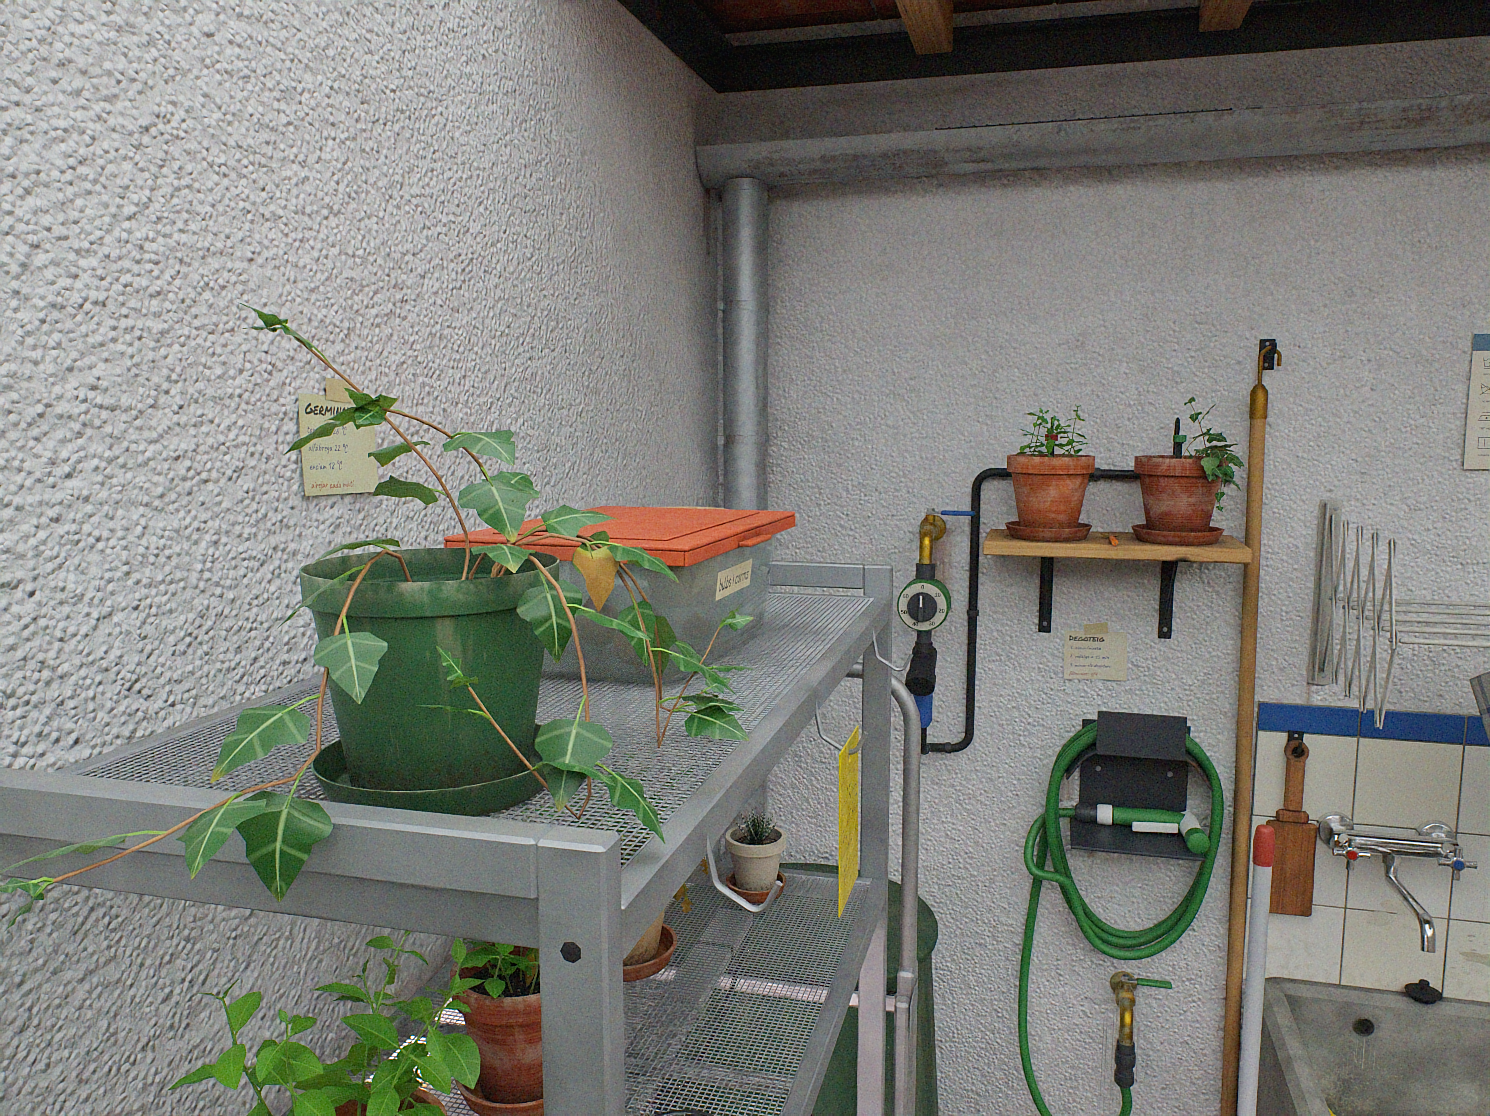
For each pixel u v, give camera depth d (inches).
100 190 28.46
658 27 65.70
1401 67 67.31
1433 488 69.85
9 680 26.44
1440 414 69.22
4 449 26.11
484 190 47.33
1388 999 72.81
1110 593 75.75
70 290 27.69
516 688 23.81
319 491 37.08
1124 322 73.24
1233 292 71.32
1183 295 72.13
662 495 70.20
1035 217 73.80
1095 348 73.94
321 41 36.64
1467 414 68.66
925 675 73.05
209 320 32.26
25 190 26.41
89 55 27.98
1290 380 71.17
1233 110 65.05
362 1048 28.61
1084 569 76.03
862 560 79.91
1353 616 72.05
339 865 19.57
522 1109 33.94
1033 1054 81.51
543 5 51.97
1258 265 70.75
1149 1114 79.86
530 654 24.03
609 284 60.87
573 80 55.46
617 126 61.17
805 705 33.06
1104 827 75.88
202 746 28.28
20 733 26.76
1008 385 75.70
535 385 52.60
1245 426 72.20
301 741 18.59
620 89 61.37
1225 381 72.19
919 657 74.37
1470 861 67.76
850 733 81.86
